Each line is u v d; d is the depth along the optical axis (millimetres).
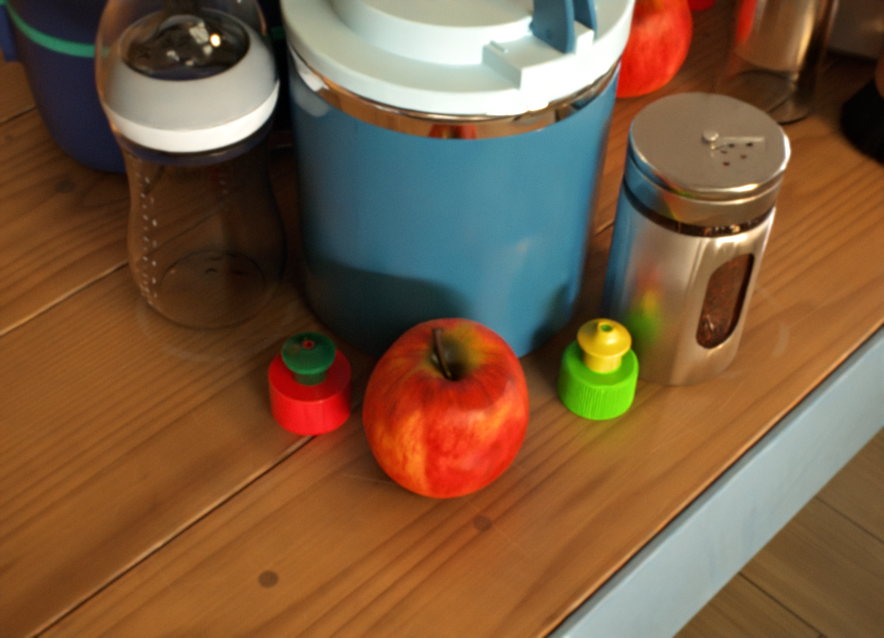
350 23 511
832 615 1747
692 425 576
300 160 561
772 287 638
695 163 524
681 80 754
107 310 614
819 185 693
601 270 643
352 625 502
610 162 701
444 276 551
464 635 501
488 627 504
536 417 577
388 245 545
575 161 535
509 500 545
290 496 543
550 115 506
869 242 663
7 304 615
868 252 658
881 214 678
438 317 568
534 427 573
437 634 501
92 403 575
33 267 633
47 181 677
